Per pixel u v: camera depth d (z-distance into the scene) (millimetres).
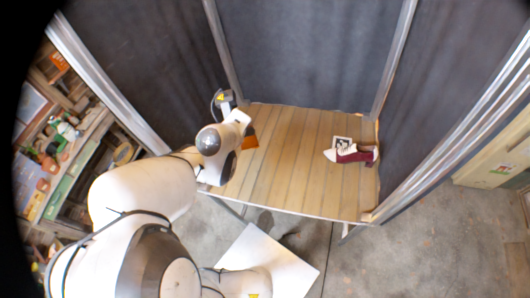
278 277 704
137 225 156
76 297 88
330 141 929
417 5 462
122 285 100
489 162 1160
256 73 926
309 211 751
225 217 1582
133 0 326
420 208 1517
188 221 1568
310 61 801
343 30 644
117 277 103
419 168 369
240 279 386
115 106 352
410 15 486
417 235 1395
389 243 1389
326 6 576
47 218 799
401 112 630
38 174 830
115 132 1706
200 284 173
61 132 962
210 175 463
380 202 723
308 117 1024
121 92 392
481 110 189
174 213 233
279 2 591
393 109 722
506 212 1371
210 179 471
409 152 525
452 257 1253
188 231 1518
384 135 822
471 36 238
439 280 1175
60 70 988
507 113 165
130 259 117
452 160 281
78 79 1202
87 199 1509
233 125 527
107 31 293
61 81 1029
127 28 345
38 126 856
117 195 151
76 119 1153
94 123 1163
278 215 1576
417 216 1482
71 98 1179
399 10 518
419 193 404
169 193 218
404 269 1265
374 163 851
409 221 1467
